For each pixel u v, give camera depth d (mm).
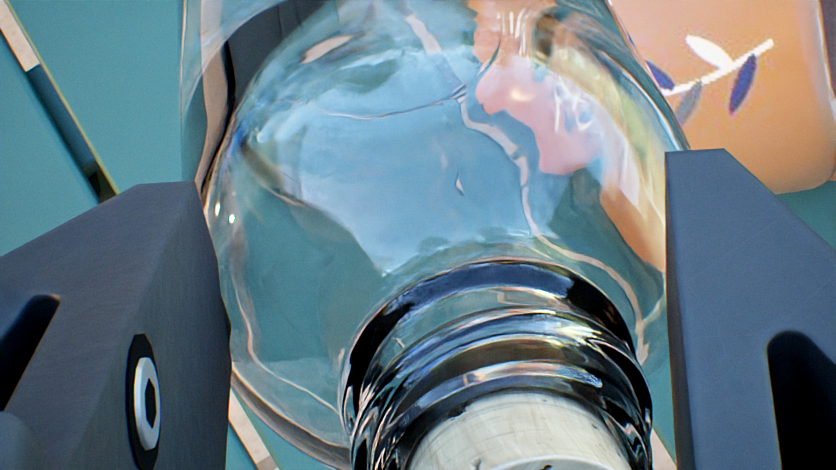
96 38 399
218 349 139
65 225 128
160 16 398
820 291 122
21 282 120
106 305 115
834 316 121
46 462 93
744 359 119
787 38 340
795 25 339
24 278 120
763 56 343
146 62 398
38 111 399
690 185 130
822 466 127
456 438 118
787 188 364
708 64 349
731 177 130
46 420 102
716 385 118
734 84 348
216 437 136
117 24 399
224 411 140
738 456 114
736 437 115
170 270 124
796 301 122
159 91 397
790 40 340
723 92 349
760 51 343
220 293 141
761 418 116
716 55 348
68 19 400
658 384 387
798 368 123
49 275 120
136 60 398
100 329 112
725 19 346
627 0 355
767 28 342
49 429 101
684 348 120
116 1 399
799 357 122
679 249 126
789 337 121
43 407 103
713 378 118
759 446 115
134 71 398
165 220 128
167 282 123
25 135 399
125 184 397
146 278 119
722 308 122
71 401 104
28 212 398
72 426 101
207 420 133
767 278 123
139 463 112
